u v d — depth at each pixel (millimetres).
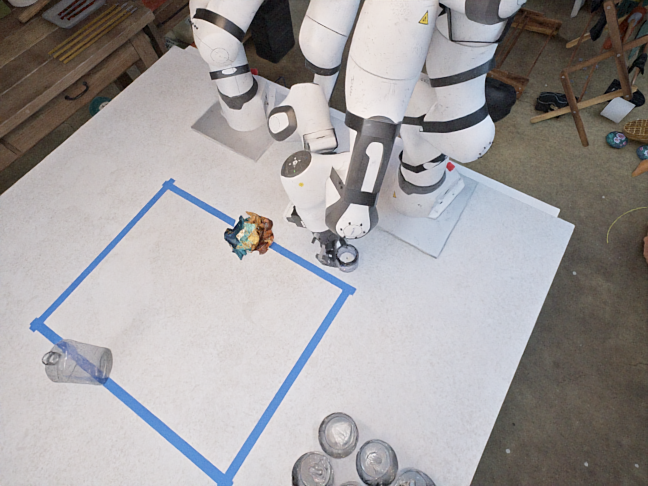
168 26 2068
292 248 1045
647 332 1741
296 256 1033
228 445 840
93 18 1694
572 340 1743
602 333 1749
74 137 1275
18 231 1122
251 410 869
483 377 871
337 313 957
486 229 1036
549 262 984
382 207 1069
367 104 533
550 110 2307
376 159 573
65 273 1052
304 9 2934
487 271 983
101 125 1293
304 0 2984
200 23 881
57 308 1008
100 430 870
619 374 1670
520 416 1619
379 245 1034
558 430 1589
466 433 824
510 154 2220
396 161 1136
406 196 995
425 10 450
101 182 1185
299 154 710
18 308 1014
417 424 837
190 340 949
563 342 1741
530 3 2804
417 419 841
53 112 1621
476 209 1065
